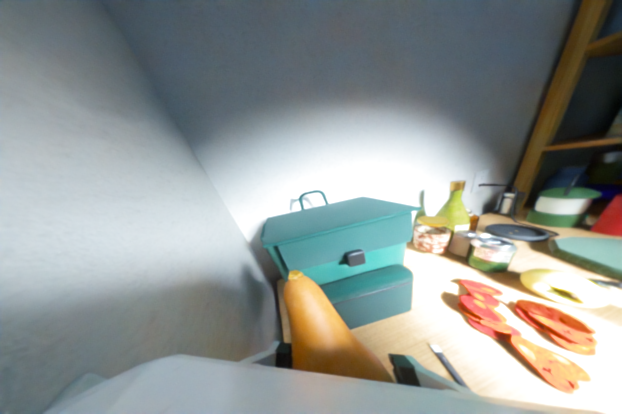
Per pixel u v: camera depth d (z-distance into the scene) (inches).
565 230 16.83
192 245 6.85
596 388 6.81
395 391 2.04
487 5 13.00
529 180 21.46
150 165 6.38
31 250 2.60
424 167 18.12
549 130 18.54
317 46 11.18
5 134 2.86
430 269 15.29
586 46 14.98
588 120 22.49
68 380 2.42
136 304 3.77
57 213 3.09
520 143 20.71
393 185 17.99
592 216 19.01
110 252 3.70
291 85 11.70
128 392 1.99
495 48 14.65
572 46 15.54
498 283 12.46
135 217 4.73
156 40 9.15
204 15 9.24
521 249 15.45
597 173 21.78
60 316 2.60
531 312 9.67
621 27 17.45
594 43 14.62
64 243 3.01
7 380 1.99
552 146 18.80
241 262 11.77
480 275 13.50
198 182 10.29
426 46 13.04
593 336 8.23
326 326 3.40
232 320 7.41
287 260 7.68
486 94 16.38
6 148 2.80
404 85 13.84
